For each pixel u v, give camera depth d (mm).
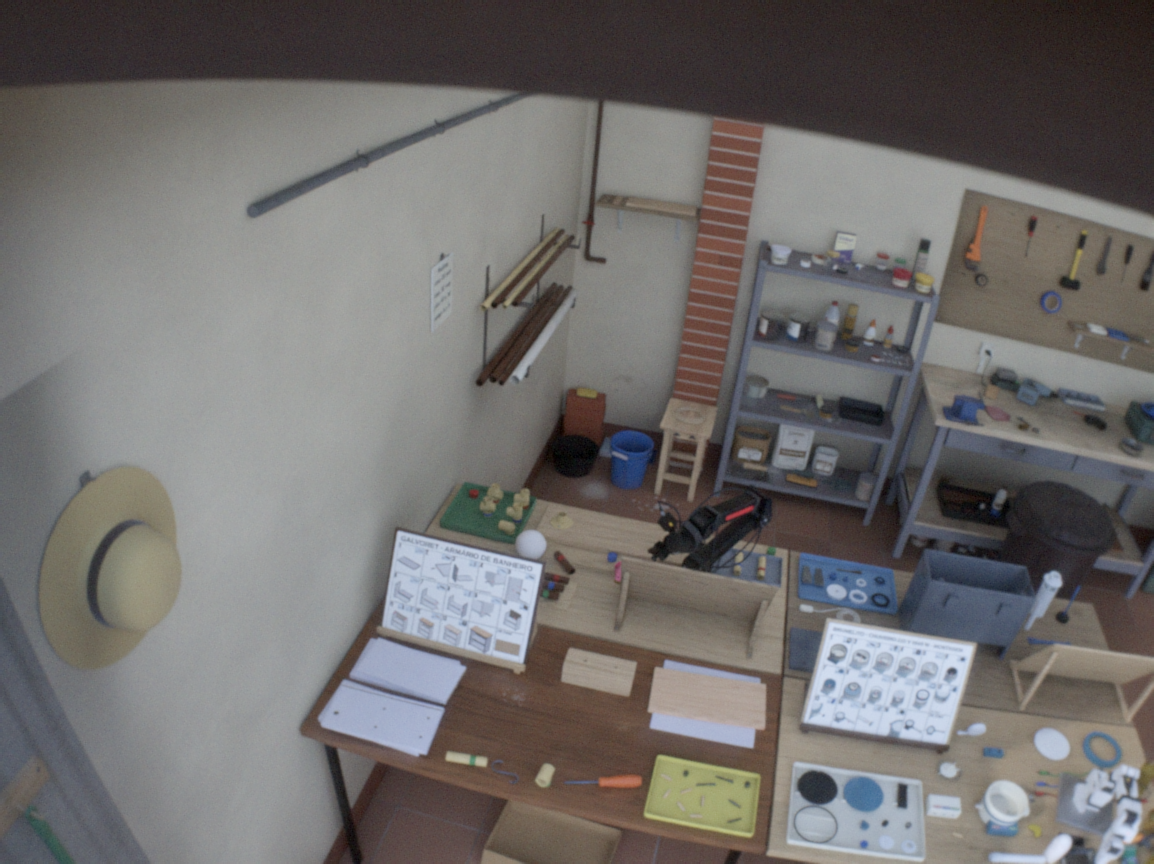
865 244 3828
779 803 1839
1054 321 3712
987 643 2271
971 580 2354
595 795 1846
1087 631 2400
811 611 2457
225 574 1507
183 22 496
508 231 2974
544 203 3406
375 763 2596
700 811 1813
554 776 1888
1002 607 2175
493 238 2813
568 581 2500
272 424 1599
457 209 2400
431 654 2195
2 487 899
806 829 1767
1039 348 3820
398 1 460
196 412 1326
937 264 3772
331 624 2066
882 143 434
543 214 3420
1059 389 3848
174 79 520
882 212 3725
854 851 1697
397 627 2248
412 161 2000
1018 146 411
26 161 830
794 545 4041
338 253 1729
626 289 4282
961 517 3885
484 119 2449
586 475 4462
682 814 1804
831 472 4365
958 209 3608
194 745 1456
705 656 2282
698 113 454
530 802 1830
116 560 1071
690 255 4099
